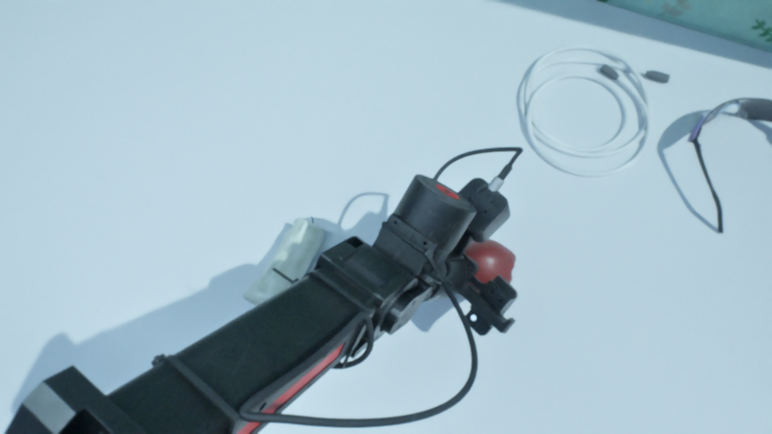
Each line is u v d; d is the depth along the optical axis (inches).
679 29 33.20
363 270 17.17
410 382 26.46
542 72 32.48
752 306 27.14
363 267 17.22
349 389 26.45
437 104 31.97
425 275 19.68
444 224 18.95
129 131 32.11
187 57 33.86
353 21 34.37
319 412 26.13
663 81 31.65
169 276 28.84
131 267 29.10
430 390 26.29
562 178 29.99
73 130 32.28
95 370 27.24
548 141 30.53
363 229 29.37
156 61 33.84
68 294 28.70
